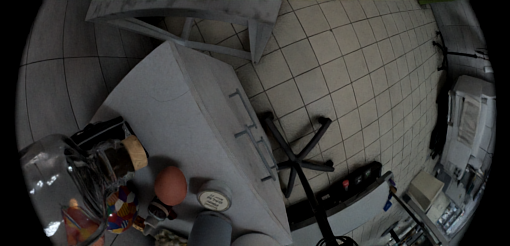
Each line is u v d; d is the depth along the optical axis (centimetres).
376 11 78.2
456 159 57.1
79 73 25.6
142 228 25.1
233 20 20.8
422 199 95.6
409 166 121.7
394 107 99.8
